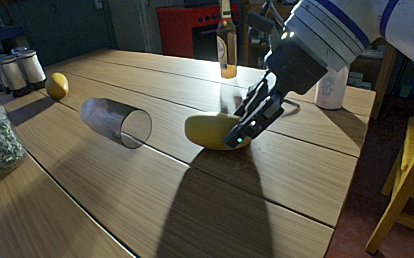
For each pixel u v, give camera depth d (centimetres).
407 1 18.8
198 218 28.5
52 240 26.4
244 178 33.7
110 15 270.6
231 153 38.7
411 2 18.6
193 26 186.8
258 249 24.4
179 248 25.2
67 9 230.0
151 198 31.7
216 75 69.6
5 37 151.0
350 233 104.1
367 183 128.9
